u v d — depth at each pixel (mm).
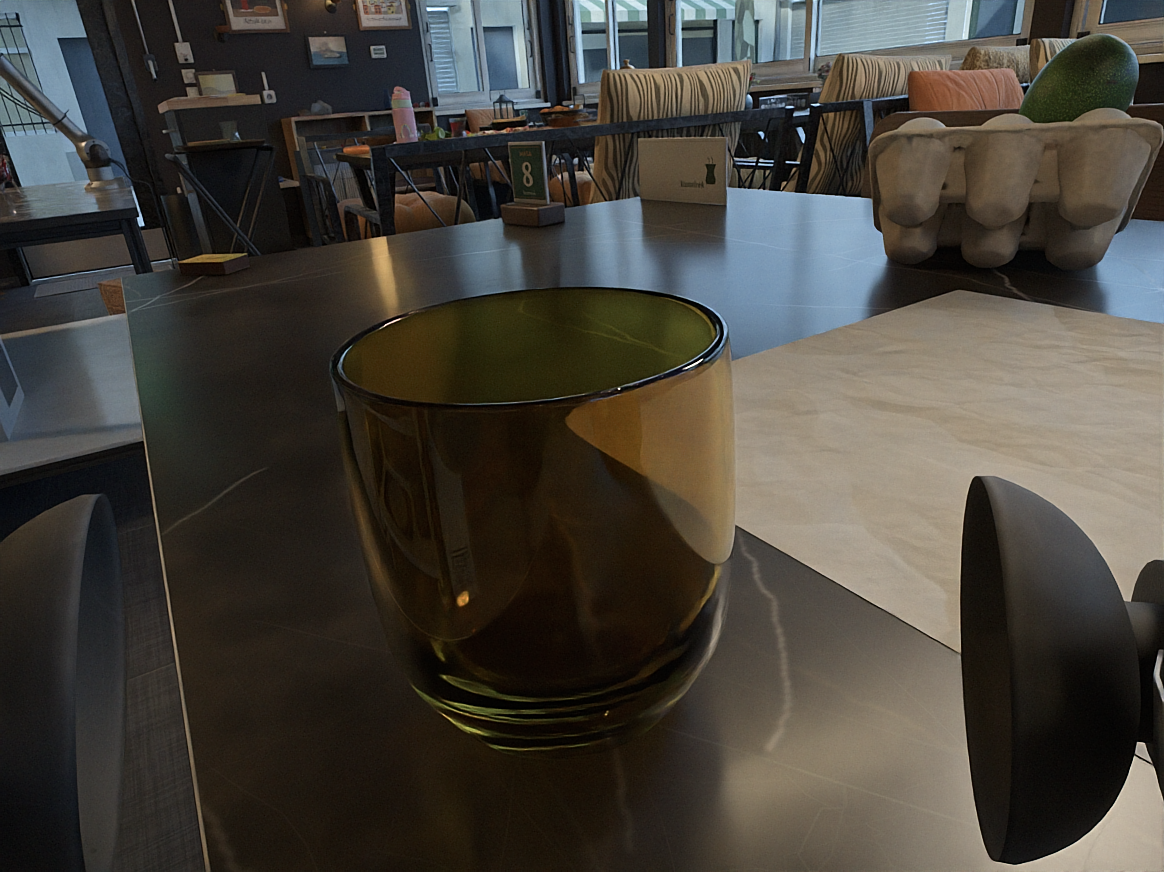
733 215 802
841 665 175
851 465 264
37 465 1637
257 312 549
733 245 650
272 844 142
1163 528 215
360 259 722
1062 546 70
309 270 689
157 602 1502
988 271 502
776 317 439
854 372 347
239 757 163
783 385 339
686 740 158
